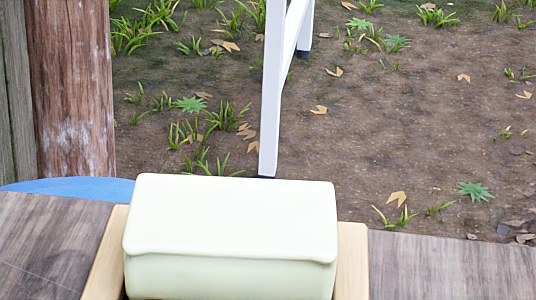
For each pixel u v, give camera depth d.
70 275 0.417
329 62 2.483
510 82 2.437
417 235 0.452
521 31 2.678
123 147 2.120
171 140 2.147
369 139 2.193
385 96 2.352
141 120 2.214
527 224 1.963
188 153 2.112
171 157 2.096
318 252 0.369
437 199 2.017
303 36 2.467
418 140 2.198
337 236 0.379
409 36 2.623
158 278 0.373
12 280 0.413
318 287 0.374
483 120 2.282
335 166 2.098
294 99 2.322
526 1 2.839
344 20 2.686
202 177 0.405
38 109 1.324
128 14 2.648
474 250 0.444
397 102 2.331
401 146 2.175
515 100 2.365
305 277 0.372
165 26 2.579
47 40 1.262
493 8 2.792
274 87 1.920
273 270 0.370
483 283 0.426
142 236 0.371
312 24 2.475
